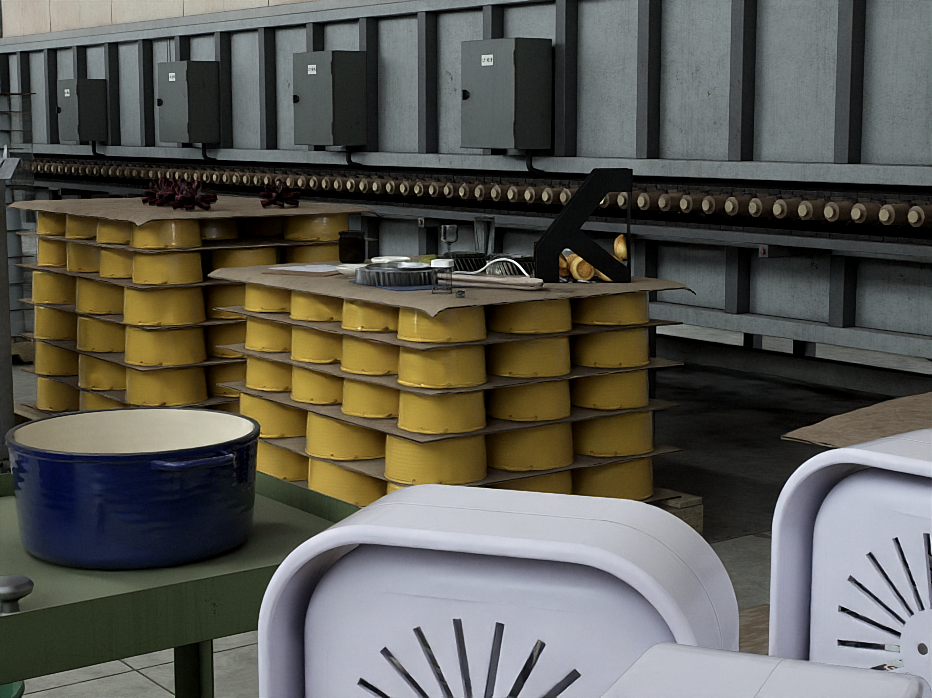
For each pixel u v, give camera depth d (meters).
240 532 1.499
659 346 6.213
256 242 5.484
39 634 1.245
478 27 6.547
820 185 5.165
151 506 1.422
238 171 7.605
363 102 7.135
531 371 4.239
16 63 10.604
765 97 5.323
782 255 4.925
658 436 6.172
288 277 4.562
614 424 4.440
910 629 0.715
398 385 4.113
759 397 7.057
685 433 6.232
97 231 5.469
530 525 0.579
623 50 5.861
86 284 5.538
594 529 0.573
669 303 5.752
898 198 4.524
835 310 5.077
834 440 2.775
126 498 1.416
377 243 7.264
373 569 0.594
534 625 0.573
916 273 4.889
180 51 8.568
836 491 0.743
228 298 5.387
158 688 3.410
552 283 4.383
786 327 5.246
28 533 1.463
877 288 5.014
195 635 1.329
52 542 1.440
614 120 5.931
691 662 0.431
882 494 0.720
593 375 4.307
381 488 4.444
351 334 4.261
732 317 5.439
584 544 0.553
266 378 4.740
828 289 5.174
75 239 5.630
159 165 8.290
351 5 7.188
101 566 1.432
